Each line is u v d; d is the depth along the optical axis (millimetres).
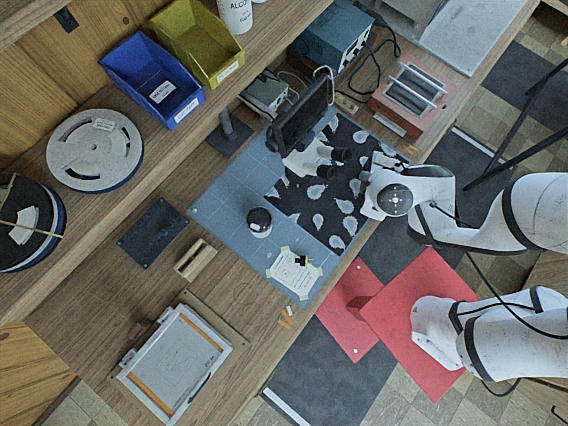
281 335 918
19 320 882
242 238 991
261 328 921
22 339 988
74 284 928
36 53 510
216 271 961
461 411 1693
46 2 313
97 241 948
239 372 884
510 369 531
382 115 1129
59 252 547
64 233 557
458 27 1277
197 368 849
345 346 1740
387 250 1922
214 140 1074
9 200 522
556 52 2451
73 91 603
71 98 608
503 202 437
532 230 403
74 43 547
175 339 867
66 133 598
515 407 1712
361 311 923
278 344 910
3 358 970
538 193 395
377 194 613
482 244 507
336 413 1655
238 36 701
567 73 2395
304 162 773
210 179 1045
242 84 668
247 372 885
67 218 565
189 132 627
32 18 312
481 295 1877
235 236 992
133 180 592
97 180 564
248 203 1025
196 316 884
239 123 1098
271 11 727
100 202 576
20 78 513
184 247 976
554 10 2579
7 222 510
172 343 864
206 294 940
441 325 778
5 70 488
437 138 1137
